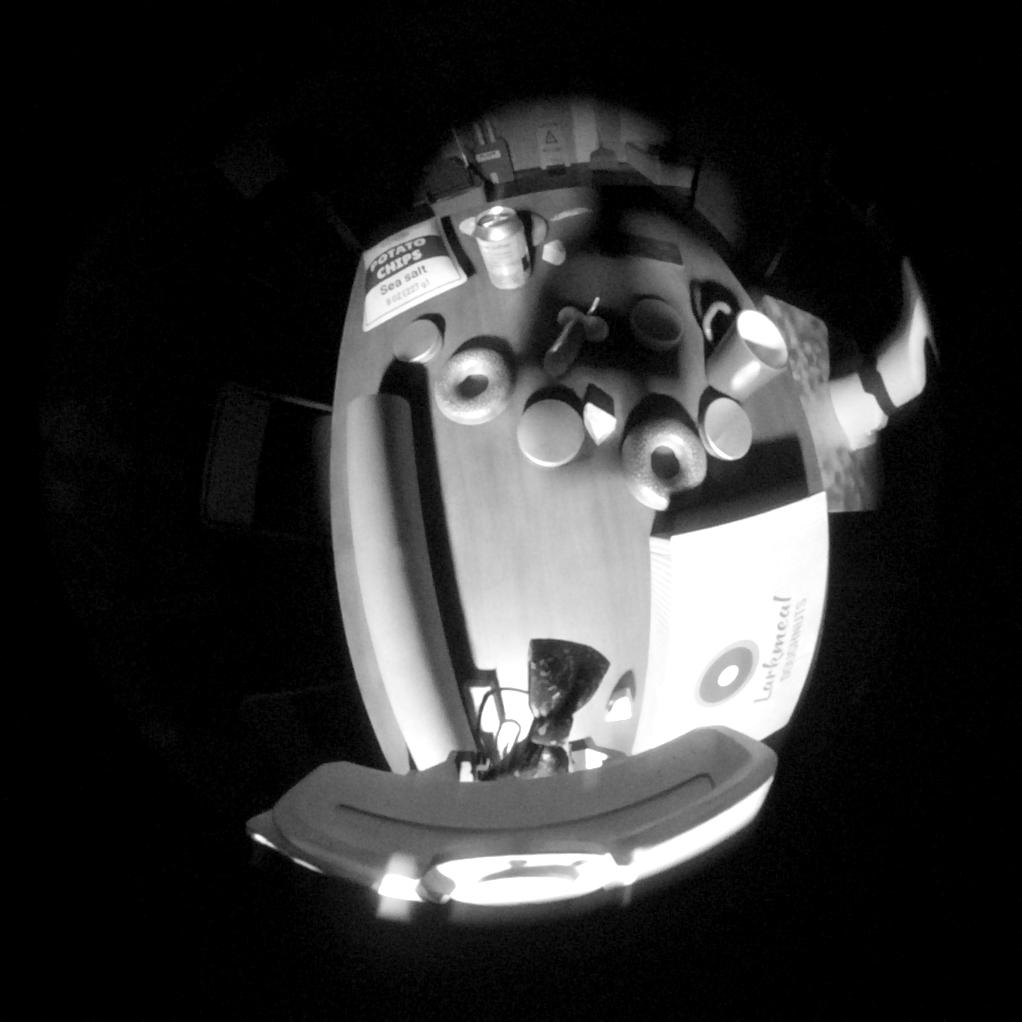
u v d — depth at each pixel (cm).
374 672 28.6
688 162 113.3
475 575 29.4
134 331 75.5
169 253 88.7
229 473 54.7
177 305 120.6
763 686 10.7
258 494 144.5
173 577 79.7
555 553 27.9
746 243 88.4
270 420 157.8
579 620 25.3
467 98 95.9
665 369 29.6
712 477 25.1
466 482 32.5
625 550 26.1
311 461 78.0
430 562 31.0
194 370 121.6
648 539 25.7
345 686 56.1
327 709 94.8
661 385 29.3
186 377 114.4
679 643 16.4
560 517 28.8
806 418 21.6
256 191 317.6
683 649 16.1
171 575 78.7
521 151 152.0
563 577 27.0
